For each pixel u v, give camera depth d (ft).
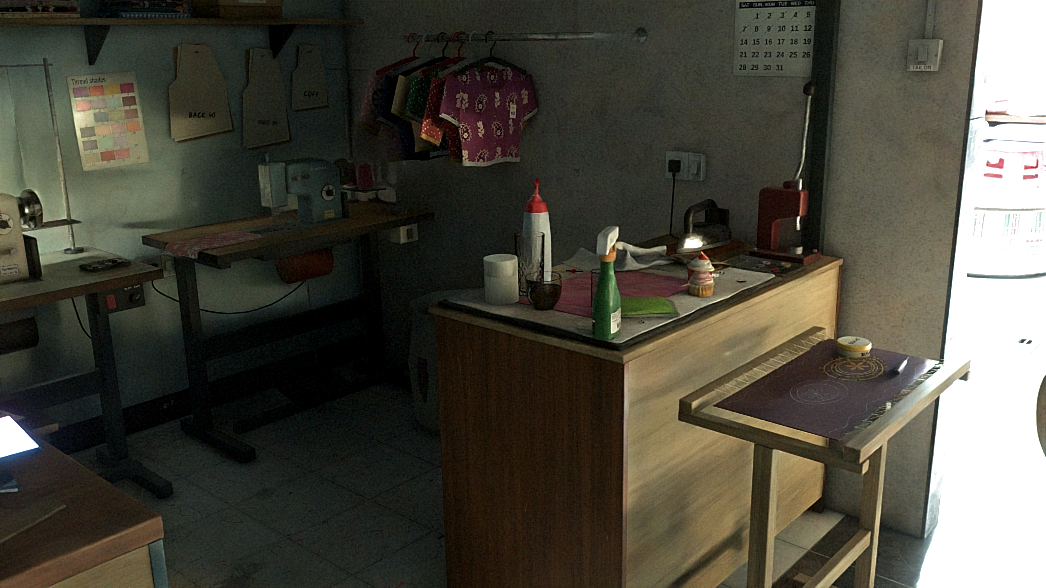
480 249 11.945
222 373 12.258
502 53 10.997
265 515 9.425
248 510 9.531
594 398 6.371
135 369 11.332
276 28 11.821
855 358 6.841
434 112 9.722
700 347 6.873
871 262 8.555
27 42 9.819
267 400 12.427
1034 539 8.755
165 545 8.894
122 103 10.673
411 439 11.150
